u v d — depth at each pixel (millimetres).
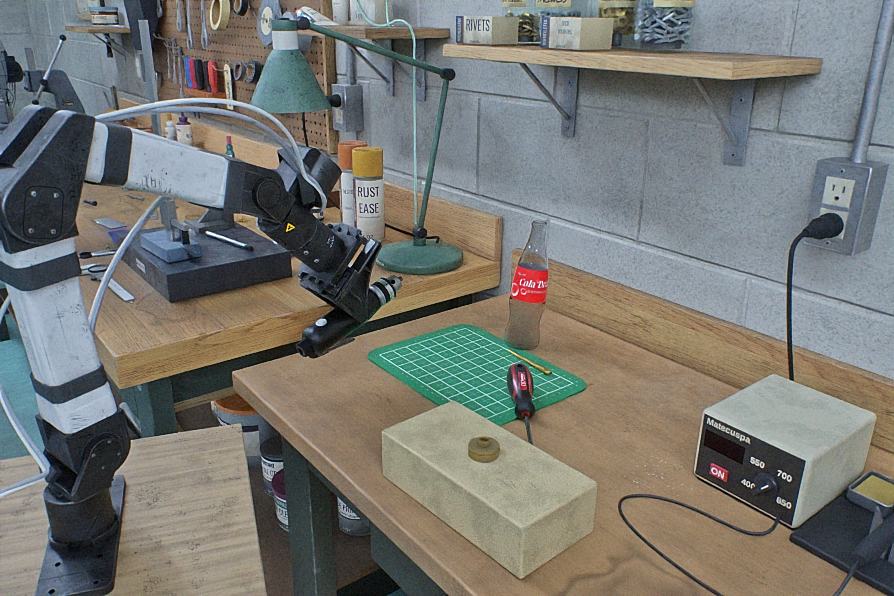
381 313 1336
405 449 818
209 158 788
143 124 3147
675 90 1089
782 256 1012
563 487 749
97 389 746
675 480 871
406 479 831
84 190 2019
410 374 1112
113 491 867
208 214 1495
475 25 1130
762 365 1049
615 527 789
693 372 1137
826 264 966
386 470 860
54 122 649
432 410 892
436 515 801
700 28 1036
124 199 1928
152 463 939
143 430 1241
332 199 1870
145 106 719
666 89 1101
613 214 1233
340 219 1766
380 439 947
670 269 1165
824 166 893
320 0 1769
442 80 1516
